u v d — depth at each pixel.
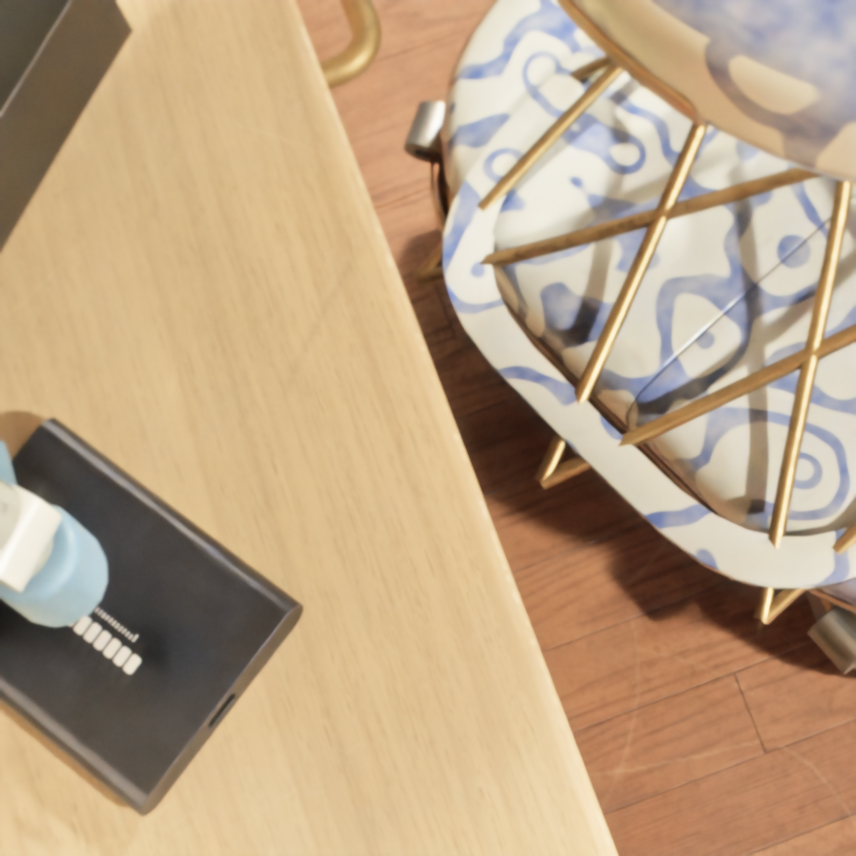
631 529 1.252
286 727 0.406
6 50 0.390
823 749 1.220
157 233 0.427
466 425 1.271
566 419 0.987
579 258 1.010
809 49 0.484
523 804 0.400
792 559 0.967
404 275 1.292
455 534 0.410
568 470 0.988
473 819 0.400
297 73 0.432
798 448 0.965
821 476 0.981
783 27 0.483
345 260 0.423
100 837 0.404
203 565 0.401
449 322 1.288
